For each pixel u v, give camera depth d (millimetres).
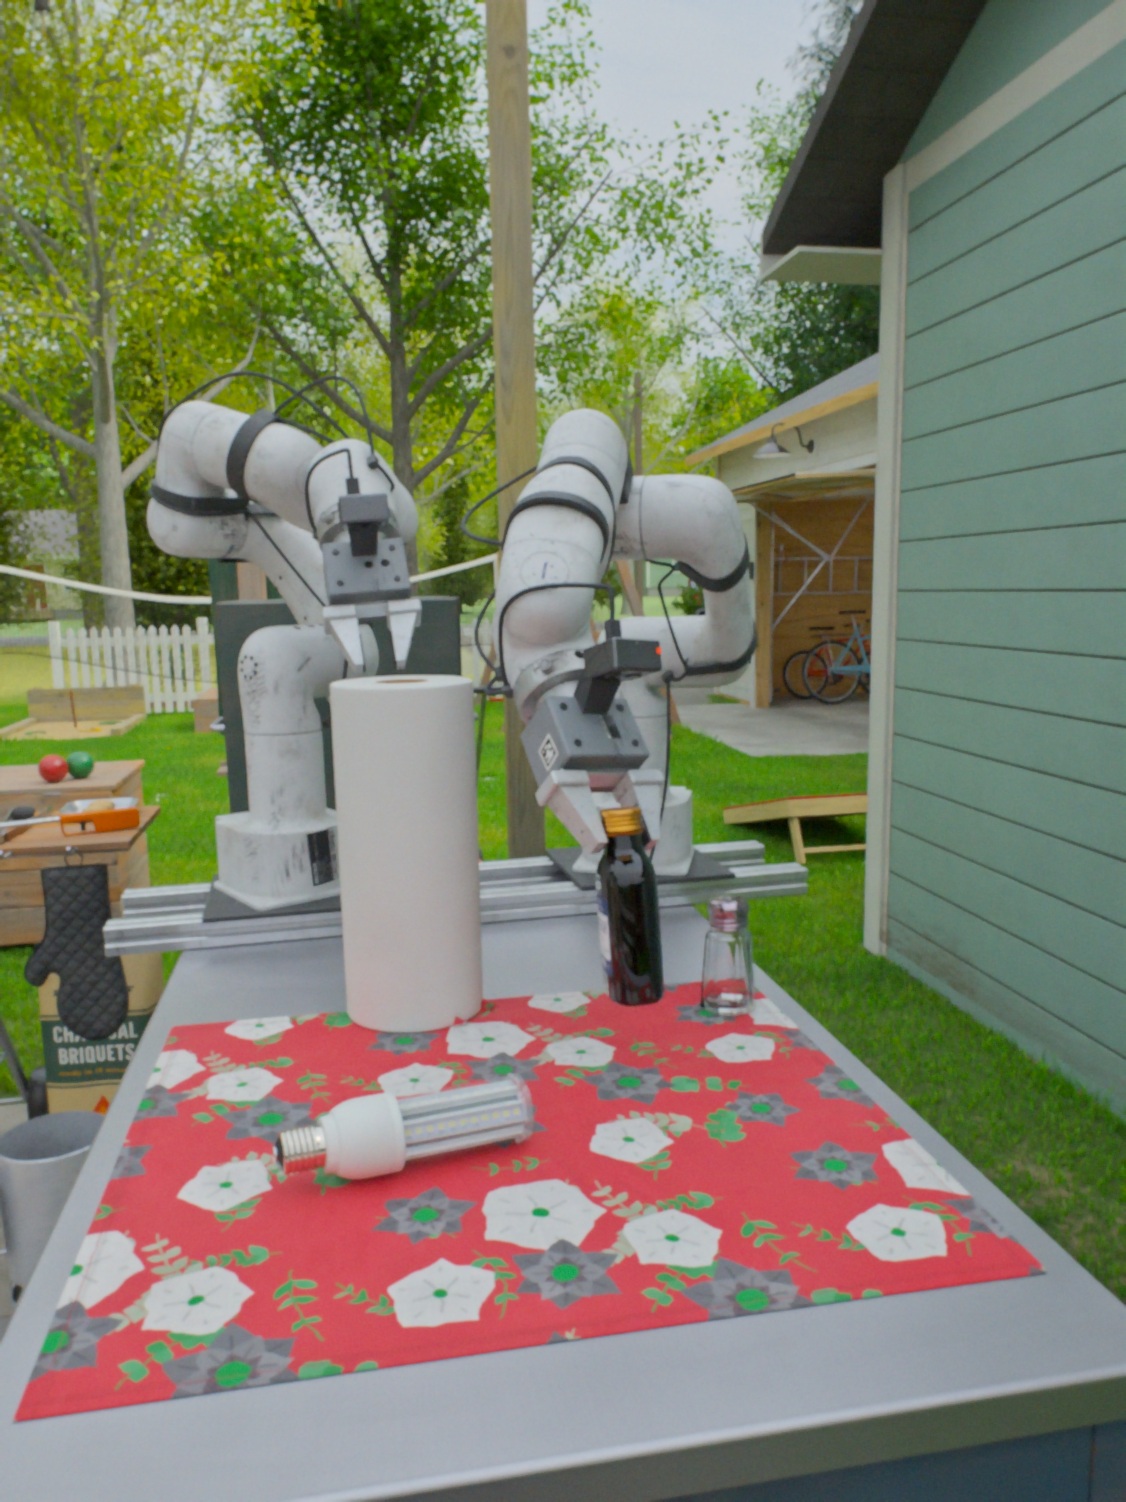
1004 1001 3018
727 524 1041
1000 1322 531
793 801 4936
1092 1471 518
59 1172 1898
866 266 3575
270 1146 712
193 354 17220
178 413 1147
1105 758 2561
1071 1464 513
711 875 1219
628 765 840
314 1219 628
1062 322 2638
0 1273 2069
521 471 2612
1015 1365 502
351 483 959
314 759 1159
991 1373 497
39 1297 564
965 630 3120
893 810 3594
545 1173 673
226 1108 766
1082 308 2565
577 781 803
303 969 1048
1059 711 2721
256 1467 452
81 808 2451
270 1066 833
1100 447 2527
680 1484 464
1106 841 2572
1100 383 2516
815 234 3627
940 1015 3177
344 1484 442
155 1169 686
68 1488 443
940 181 3136
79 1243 611
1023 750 2875
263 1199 650
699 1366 505
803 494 10455
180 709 11501
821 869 4821
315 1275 577
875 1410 479
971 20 2922
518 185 2511
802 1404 481
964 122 3003
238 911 1115
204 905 1226
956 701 3186
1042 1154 2399
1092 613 2582
